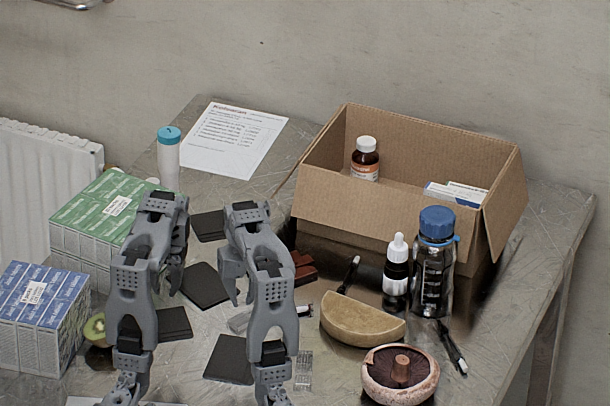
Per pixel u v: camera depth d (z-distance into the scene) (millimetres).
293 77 3069
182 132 3034
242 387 2492
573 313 3103
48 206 3379
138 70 3198
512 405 3274
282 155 2986
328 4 2959
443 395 2493
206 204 2860
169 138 2700
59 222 2626
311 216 2738
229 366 2524
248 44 3069
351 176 2709
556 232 2829
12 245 3486
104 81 3244
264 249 2349
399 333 2578
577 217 2866
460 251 2663
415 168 2896
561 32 2811
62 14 3199
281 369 2359
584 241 3011
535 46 2844
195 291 2665
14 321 2450
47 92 3315
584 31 2794
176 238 2443
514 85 2899
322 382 2507
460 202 2761
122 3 3131
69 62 3253
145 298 2305
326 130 2815
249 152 2988
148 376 2412
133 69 3202
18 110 3369
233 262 2434
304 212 2741
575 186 2958
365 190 2699
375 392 2443
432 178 2893
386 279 2642
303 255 2755
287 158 2979
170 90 3194
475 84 2928
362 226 2711
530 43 2845
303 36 3014
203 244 2769
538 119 2916
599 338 3110
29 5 3218
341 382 2509
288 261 2313
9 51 3297
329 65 3025
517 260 2763
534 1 2801
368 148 2831
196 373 2514
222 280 2458
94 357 2535
